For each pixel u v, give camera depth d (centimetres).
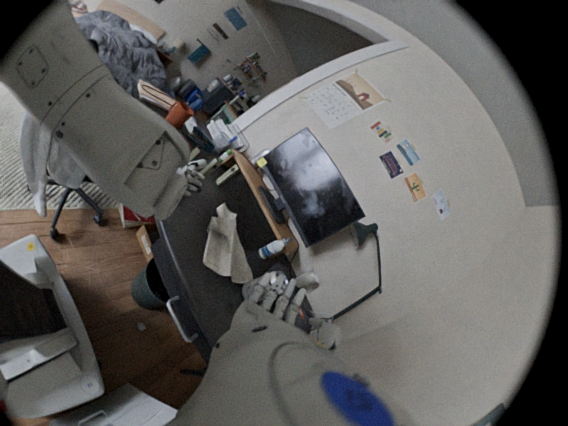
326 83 77.4
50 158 26.6
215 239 49.0
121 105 9.3
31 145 17.7
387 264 74.2
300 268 95.0
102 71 6.1
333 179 68.7
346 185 66.4
